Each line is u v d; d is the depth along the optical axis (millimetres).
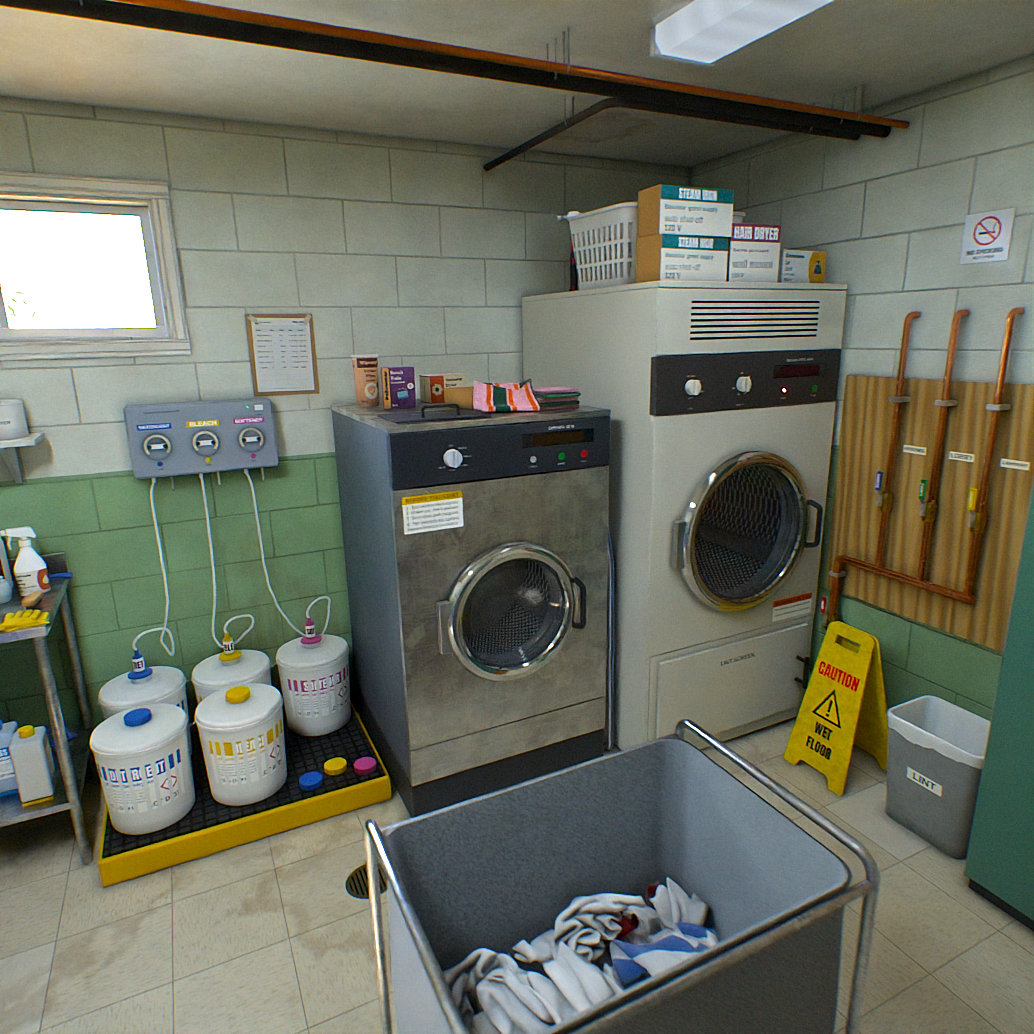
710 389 2438
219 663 2728
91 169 2336
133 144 2371
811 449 2733
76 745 2564
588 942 1434
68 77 2050
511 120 2550
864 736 2755
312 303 2738
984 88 2156
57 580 2489
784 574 2766
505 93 2263
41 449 2452
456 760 2483
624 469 2564
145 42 1821
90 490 2546
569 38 1789
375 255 2803
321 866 2286
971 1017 1744
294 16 1691
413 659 2313
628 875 1677
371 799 2569
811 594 2928
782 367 2562
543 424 2325
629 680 2726
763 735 2971
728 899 1553
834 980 1252
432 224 2875
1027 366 2151
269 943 1999
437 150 2817
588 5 1665
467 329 3043
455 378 2777
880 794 2581
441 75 2095
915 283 2435
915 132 2365
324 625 3059
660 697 2652
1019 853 1952
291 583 2952
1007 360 2151
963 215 2261
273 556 2893
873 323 2599
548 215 3090
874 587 2727
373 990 1848
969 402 2307
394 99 2298
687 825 1657
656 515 2463
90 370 2463
